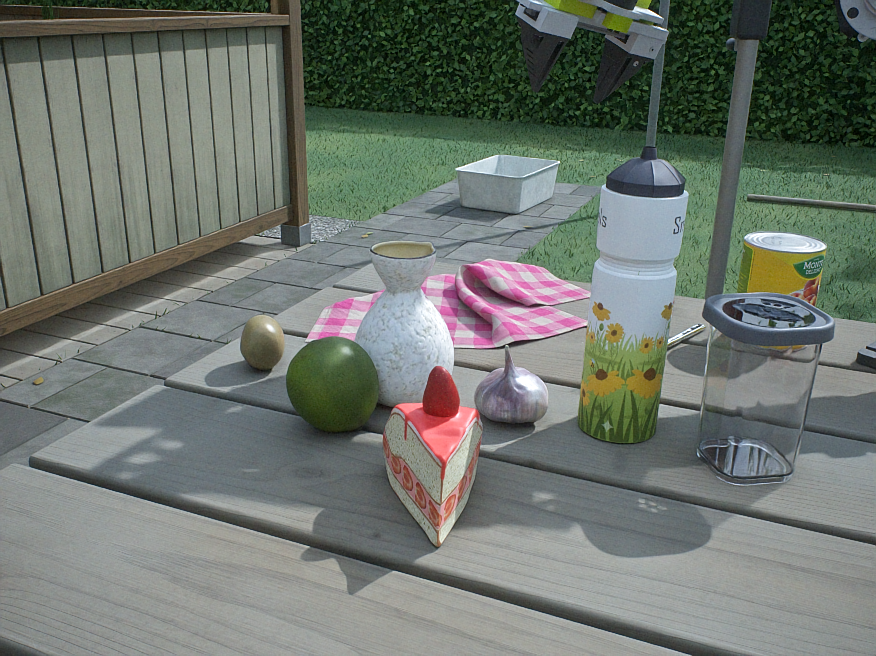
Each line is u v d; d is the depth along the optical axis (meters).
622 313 0.635
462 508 0.573
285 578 0.511
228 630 0.469
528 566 0.525
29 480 0.607
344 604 0.490
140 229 2.966
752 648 0.463
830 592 0.507
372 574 0.516
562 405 0.732
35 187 2.536
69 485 0.601
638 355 0.644
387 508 0.581
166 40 2.940
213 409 0.713
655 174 0.607
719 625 0.479
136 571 0.514
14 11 4.063
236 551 0.534
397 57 8.069
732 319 0.589
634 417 0.662
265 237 4.000
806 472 0.636
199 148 3.184
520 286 1.003
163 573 0.513
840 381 0.788
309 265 3.607
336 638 0.464
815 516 0.582
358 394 0.651
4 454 2.112
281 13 3.530
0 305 2.487
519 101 7.753
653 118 4.549
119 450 0.647
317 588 0.503
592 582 0.512
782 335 0.566
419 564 0.527
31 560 0.523
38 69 2.482
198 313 3.051
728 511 0.596
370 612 0.484
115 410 0.708
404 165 5.618
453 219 4.383
